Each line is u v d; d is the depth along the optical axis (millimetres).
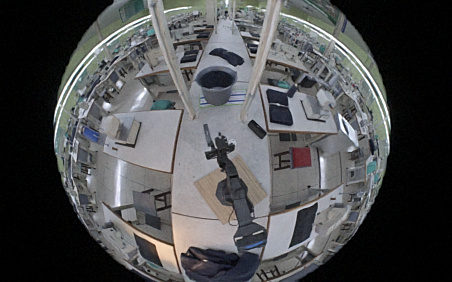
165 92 1939
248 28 2444
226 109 861
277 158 1423
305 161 922
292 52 1181
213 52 1241
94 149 1328
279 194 1200
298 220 463
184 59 1147
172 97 1874
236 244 169
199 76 737
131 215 918
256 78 427
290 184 1248
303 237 357
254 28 2402
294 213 506
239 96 917
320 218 416
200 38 1626
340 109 1957
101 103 2012
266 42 267
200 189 602
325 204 474
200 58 1238
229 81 836
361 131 801
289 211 522
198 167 676
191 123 808
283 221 489
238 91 942
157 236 834
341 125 774
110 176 1155
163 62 1235
